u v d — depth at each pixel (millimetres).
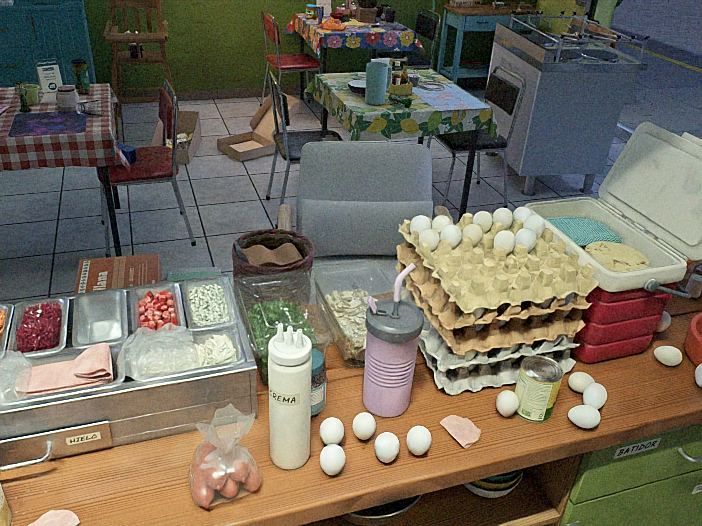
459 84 6494
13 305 1223
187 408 1103
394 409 1175
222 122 5267
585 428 1190
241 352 1132
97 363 1053
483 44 6360
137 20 4834
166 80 3350
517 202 4225
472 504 1384
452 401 1234
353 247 2683
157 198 4018
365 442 1134
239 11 5470
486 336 1215
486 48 6393
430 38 5464
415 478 1072
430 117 3415
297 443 1044
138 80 5496
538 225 1321
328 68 5979
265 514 998
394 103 3484
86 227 3658
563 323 1259
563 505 1354
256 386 1128
